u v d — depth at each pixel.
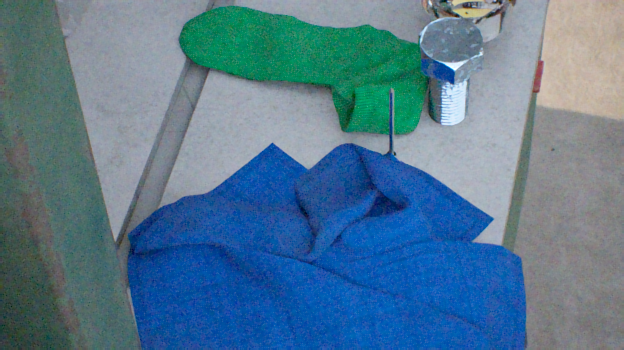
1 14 0.798
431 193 1.263
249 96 1.347
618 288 2.150
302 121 1.325
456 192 1.267
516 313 1.226
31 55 0.849
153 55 1.385
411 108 1.293
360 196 1.245
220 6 1.439
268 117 1.330
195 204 1.242
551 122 2.353
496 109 1.323
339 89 1.298
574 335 2.104
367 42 1.373
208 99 1.347
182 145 1.315
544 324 2.118
